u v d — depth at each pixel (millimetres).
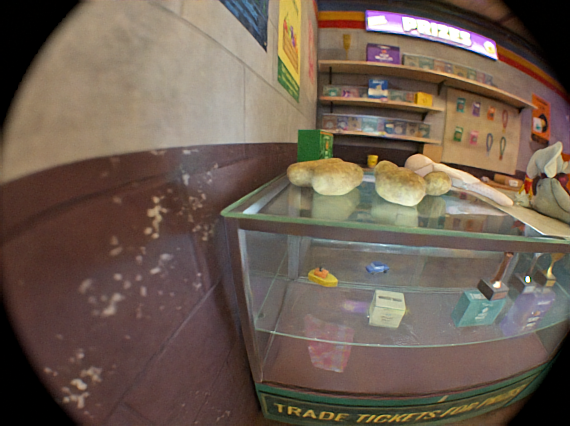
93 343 115
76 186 110
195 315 281
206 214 303
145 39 135
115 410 111
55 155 88
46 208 86
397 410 432
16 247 60
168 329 220
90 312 119
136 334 168
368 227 258
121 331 149
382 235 262
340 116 1794
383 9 1340
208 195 304
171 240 229
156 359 191
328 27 1535
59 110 82
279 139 673
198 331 287
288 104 747
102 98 116
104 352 124
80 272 114
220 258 356
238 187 406
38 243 79
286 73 663
